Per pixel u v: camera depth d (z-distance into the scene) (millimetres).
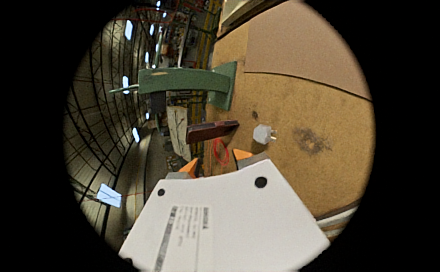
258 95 164
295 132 107
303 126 90
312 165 73
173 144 2227
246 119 214
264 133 137
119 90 81
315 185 59
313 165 71
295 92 89
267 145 170
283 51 67
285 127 125
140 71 75
